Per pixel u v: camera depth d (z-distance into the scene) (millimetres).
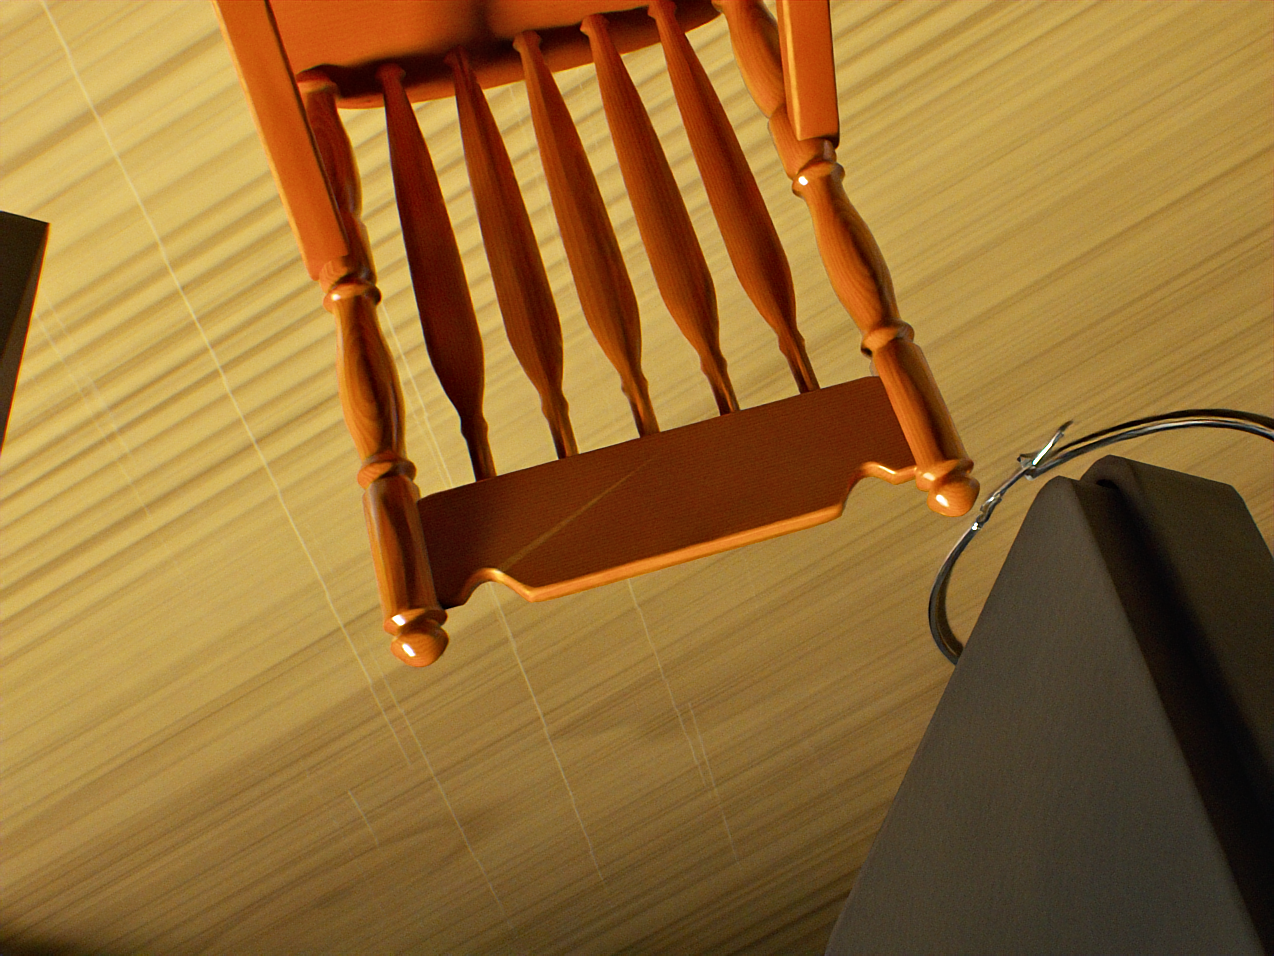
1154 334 308
